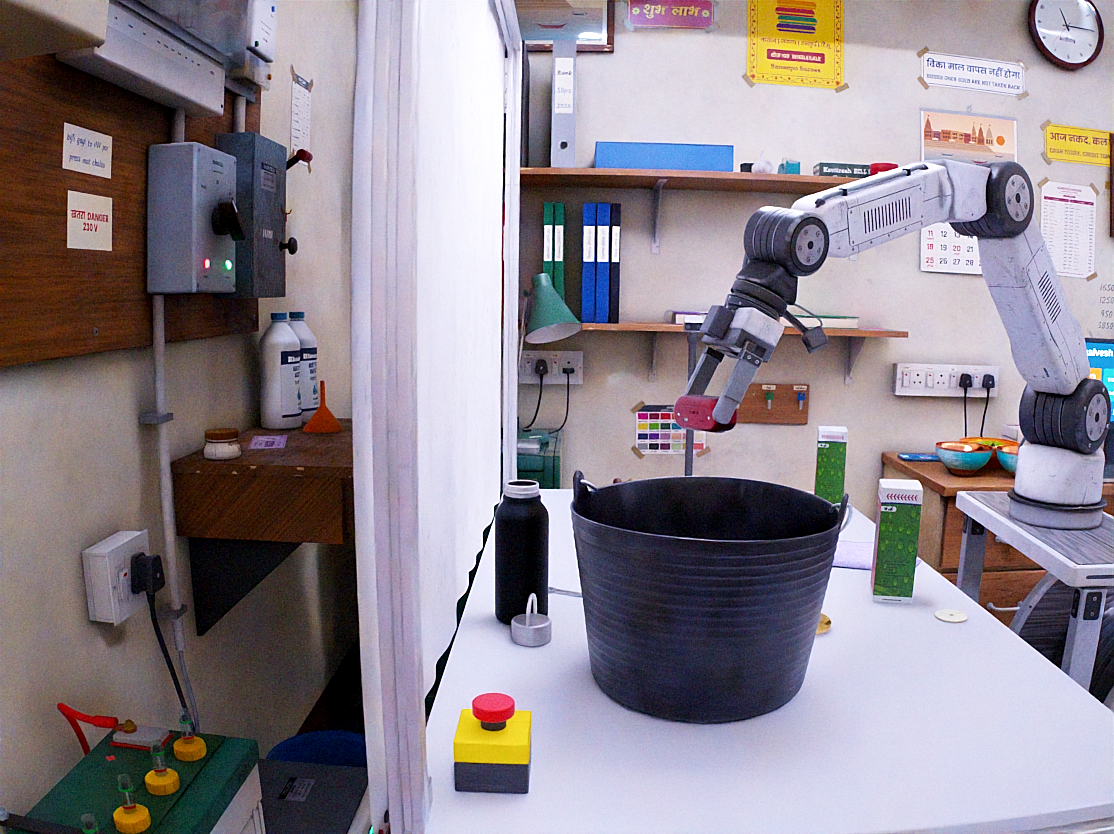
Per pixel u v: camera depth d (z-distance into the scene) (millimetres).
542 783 787
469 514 1416
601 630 943
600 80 2500
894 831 690
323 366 2315
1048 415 1363
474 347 1413
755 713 906
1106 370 2340
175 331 1374
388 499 654
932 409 2616
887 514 1259
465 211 1259
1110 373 2341
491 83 1603
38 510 1004
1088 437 1334
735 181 2317
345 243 2499
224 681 1613
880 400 2615
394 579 666
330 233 2339
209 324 1513
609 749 853
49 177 972
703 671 881
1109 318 2564
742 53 2481
